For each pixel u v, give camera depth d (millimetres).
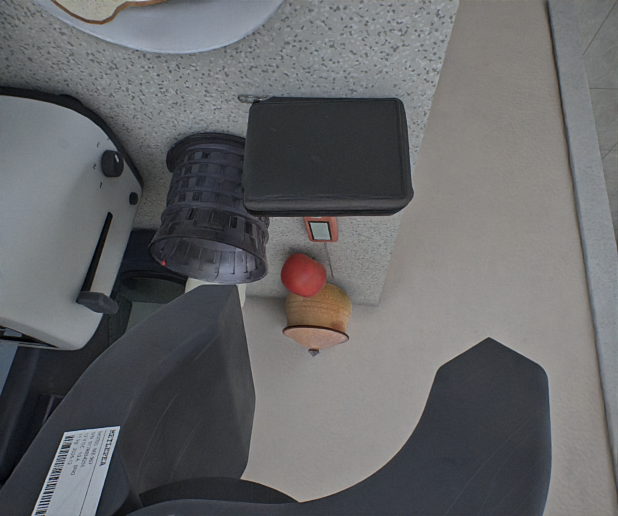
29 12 300
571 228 846
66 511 75
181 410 117
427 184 906
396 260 847
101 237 396
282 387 772
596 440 704
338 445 729
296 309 700
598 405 723
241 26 270
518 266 824
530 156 913
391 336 792
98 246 393
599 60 1331
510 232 852
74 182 357
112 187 408
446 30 279
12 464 525
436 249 850
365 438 730
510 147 925
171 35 282
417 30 281
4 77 361
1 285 310
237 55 315
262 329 814
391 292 823
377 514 72
